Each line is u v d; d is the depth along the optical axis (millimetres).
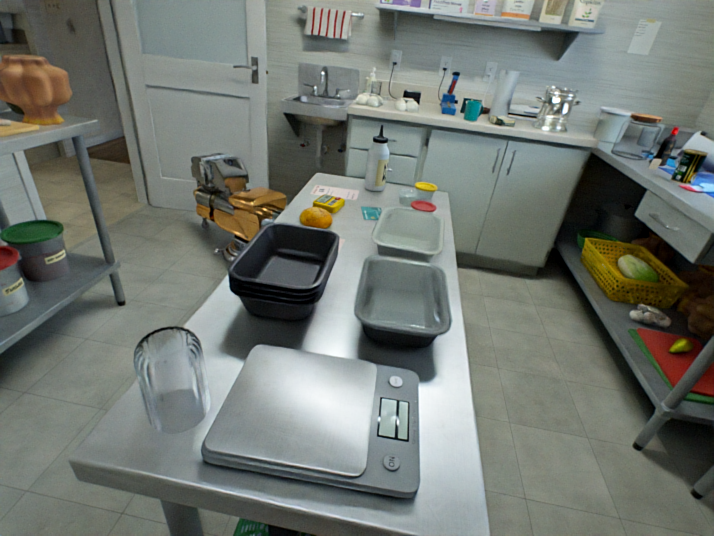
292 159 2997
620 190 2739
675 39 2271
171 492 381
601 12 2262
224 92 2453
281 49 2623
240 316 592
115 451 392
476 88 2559
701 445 1548
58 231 1583
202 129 2592
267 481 382
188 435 415
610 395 1731
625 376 1848
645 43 2301
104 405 1422
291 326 584
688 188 1532
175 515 495
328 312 623
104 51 3956
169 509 486
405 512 371
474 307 2211
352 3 2429
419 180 2329
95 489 1172
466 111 2127
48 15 3316
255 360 489
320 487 383
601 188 2752
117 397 1457
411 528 359
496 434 1492
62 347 1637
